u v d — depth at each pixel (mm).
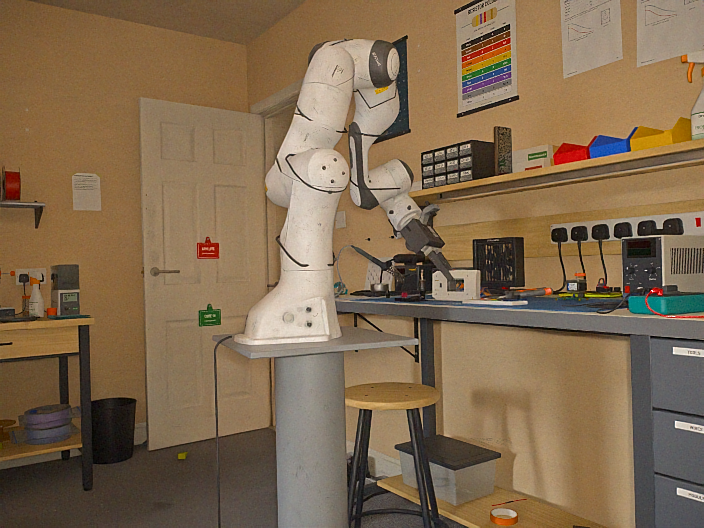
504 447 2256
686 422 1031
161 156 3465
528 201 2144
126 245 3549
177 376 3497
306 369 1210
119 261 3525
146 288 3398
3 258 3192
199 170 3598
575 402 2002
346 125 3068
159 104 3461
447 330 2494
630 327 1077
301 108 1267
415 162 2638
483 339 2332
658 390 1070
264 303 1219
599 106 1910
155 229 3434
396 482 2284
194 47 3805
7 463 3172
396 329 2768
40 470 3123
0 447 2761
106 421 3179
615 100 1866
